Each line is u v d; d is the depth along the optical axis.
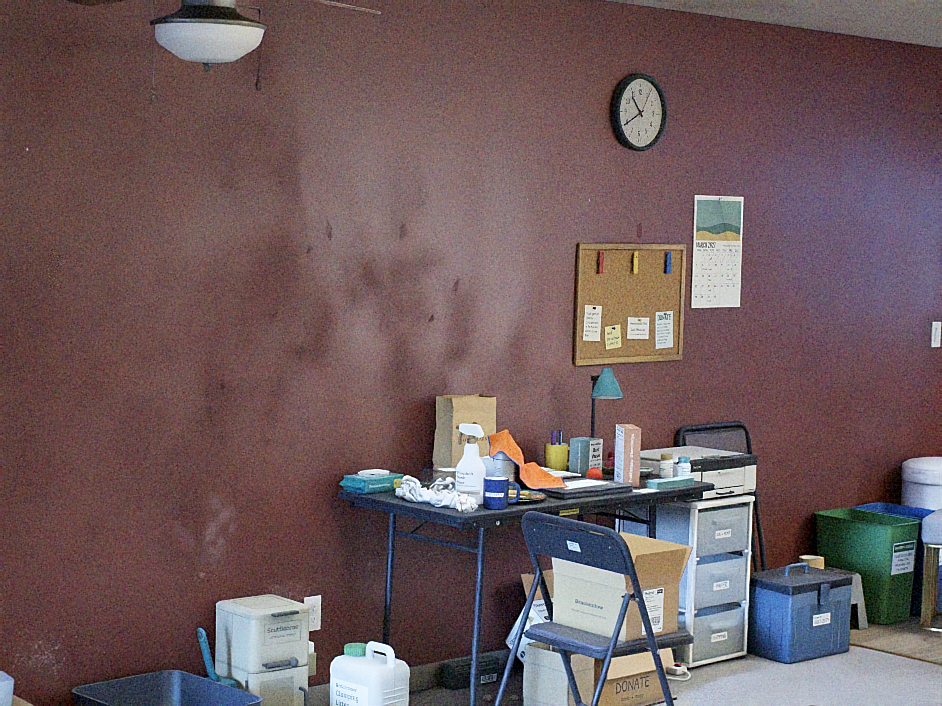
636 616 5.342
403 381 6.321
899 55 8.151
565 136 6.764
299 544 6.068
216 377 5.790
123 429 5.572
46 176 5.328
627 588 5.608
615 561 5.248
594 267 6.907
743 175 7.478
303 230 5.978
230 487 5.860
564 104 6.747
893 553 7.667
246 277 5.838
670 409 7.284
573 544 5.367
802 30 7.667
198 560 5.797
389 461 6.306
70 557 5.481
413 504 5.879
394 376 6.291
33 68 5.272
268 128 5.851
